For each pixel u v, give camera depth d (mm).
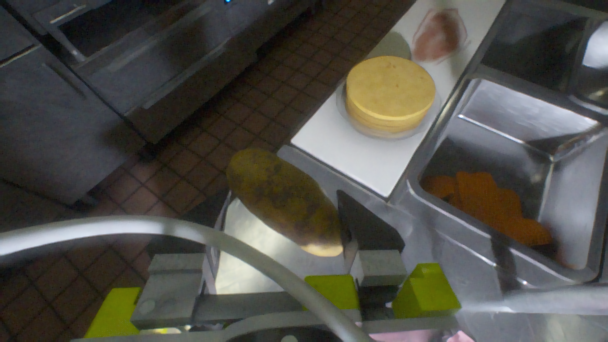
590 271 314
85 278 1176
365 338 67
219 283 319
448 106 451
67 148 1056
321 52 1940
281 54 1937
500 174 493
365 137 427
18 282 1171
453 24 577
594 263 318
